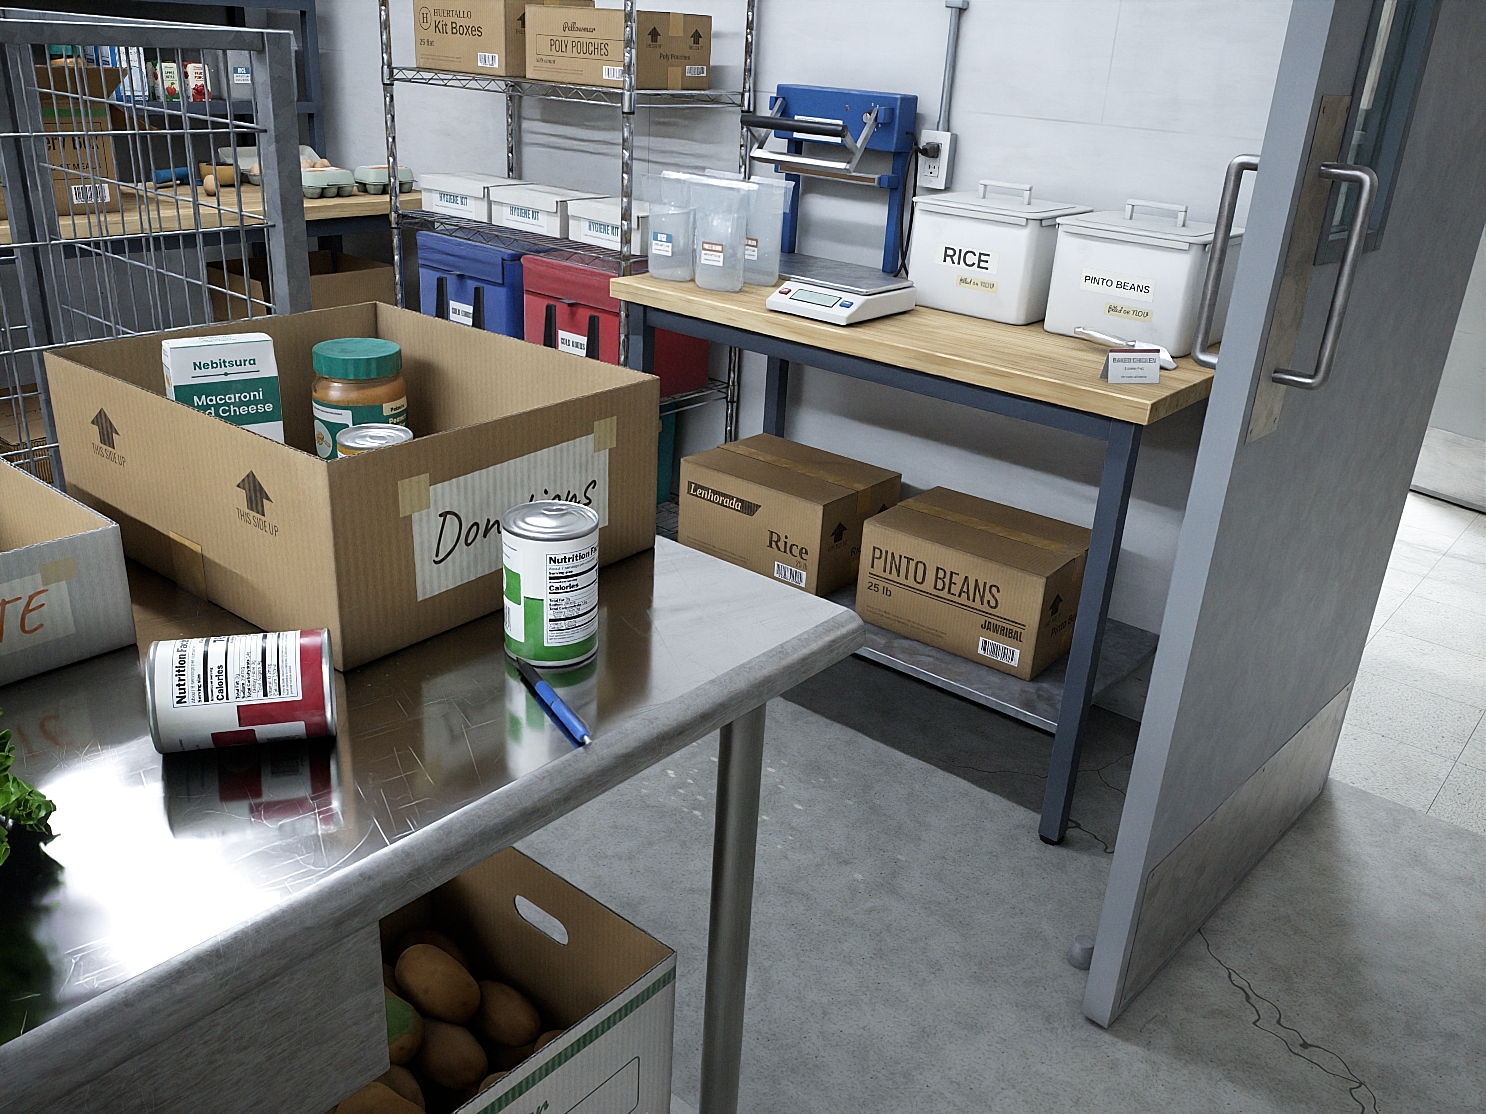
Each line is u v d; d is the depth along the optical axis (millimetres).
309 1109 780
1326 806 2459
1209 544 1545
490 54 2918
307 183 3355
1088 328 2216
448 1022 1310
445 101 3633
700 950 1971
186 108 1454
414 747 856
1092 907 2127
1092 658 2130
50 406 1865
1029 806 2399
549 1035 1304
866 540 2498
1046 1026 1861
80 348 1128
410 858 753
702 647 1020
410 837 764
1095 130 2437
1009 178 2579
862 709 2709
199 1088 707
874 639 2489
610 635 1030
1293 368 1557
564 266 2948
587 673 968
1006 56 2512
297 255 1391
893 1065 1773
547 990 1391
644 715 914
